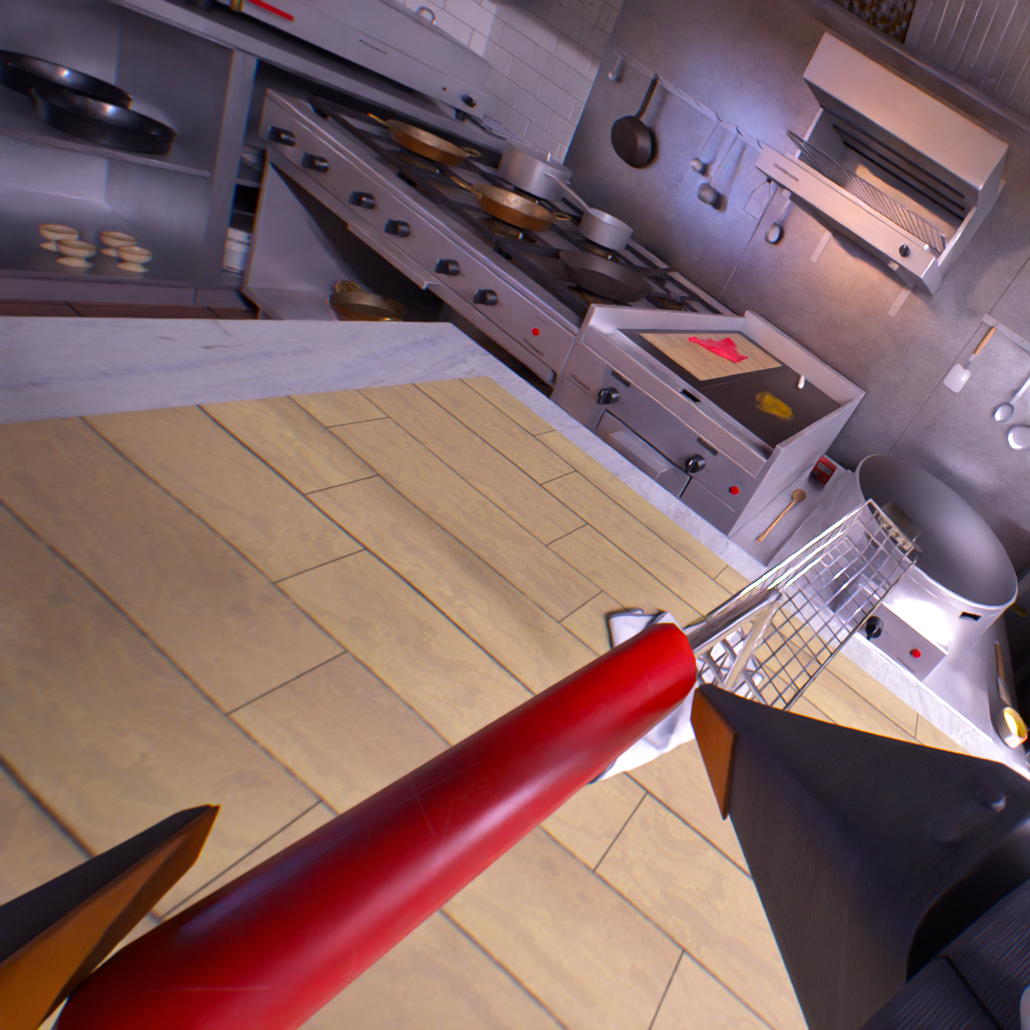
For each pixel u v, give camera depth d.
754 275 1.603
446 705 0.312
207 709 0.253
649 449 0.920
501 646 0.360
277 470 0.373
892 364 1.528
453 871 0.067
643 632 0.111
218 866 0.217
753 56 1.484
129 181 1.192
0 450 0.291
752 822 0.074
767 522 1.055
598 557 0.478
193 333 0.431
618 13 1.579
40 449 0.303
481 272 0.960
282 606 0.306
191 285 1.181
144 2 0.885
